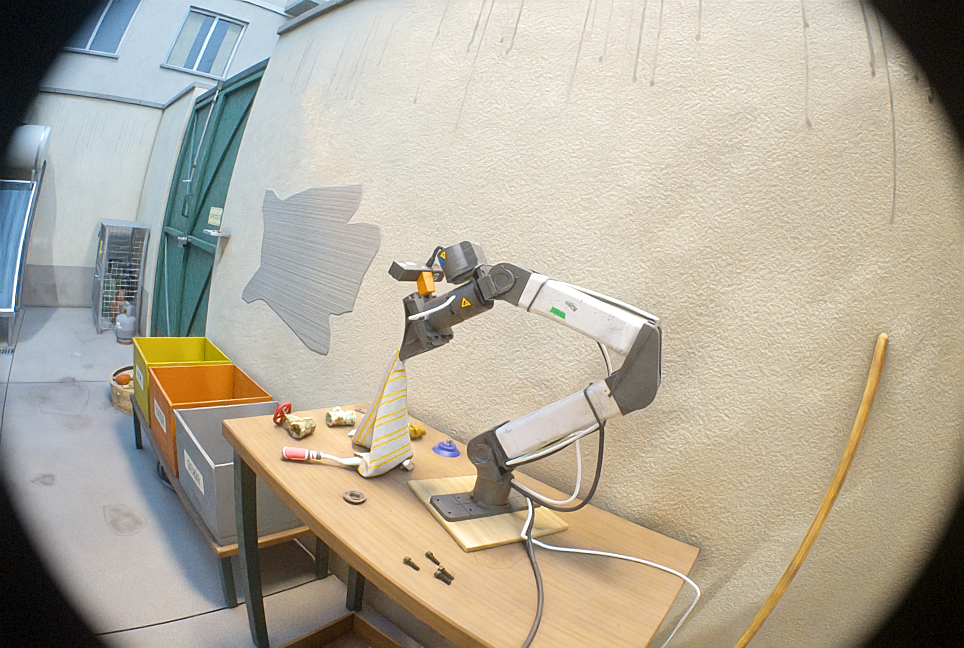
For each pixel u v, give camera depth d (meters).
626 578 0.604
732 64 0.687
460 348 1.070
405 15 1.233
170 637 0.807
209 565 1.212
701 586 0.714
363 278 1.277
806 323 0.640
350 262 1.312
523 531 0.664
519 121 0.979
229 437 0.802
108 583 0.867
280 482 0.681
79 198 3.012
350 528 0.613
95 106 2.783
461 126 1.078
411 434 0.980
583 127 0.887
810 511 0.607
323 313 1.389
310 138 1.496
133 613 0.814
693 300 0.765
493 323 1.017
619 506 0.834
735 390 0.715
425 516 0.700
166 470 1.267
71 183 2.878
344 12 1.459
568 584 0.577
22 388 1.605
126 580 0.931
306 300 1.450
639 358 0.606
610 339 0.640
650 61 0.789
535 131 0.955
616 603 0.538
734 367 0.718
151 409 1.417
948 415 0.449
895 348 0.533
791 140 0.637
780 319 0.669
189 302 2.436
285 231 1.554
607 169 0.860
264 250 1.651
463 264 0.735
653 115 0.796
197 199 2.437
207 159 2.396
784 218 0.659
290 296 1.515
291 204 1.538
